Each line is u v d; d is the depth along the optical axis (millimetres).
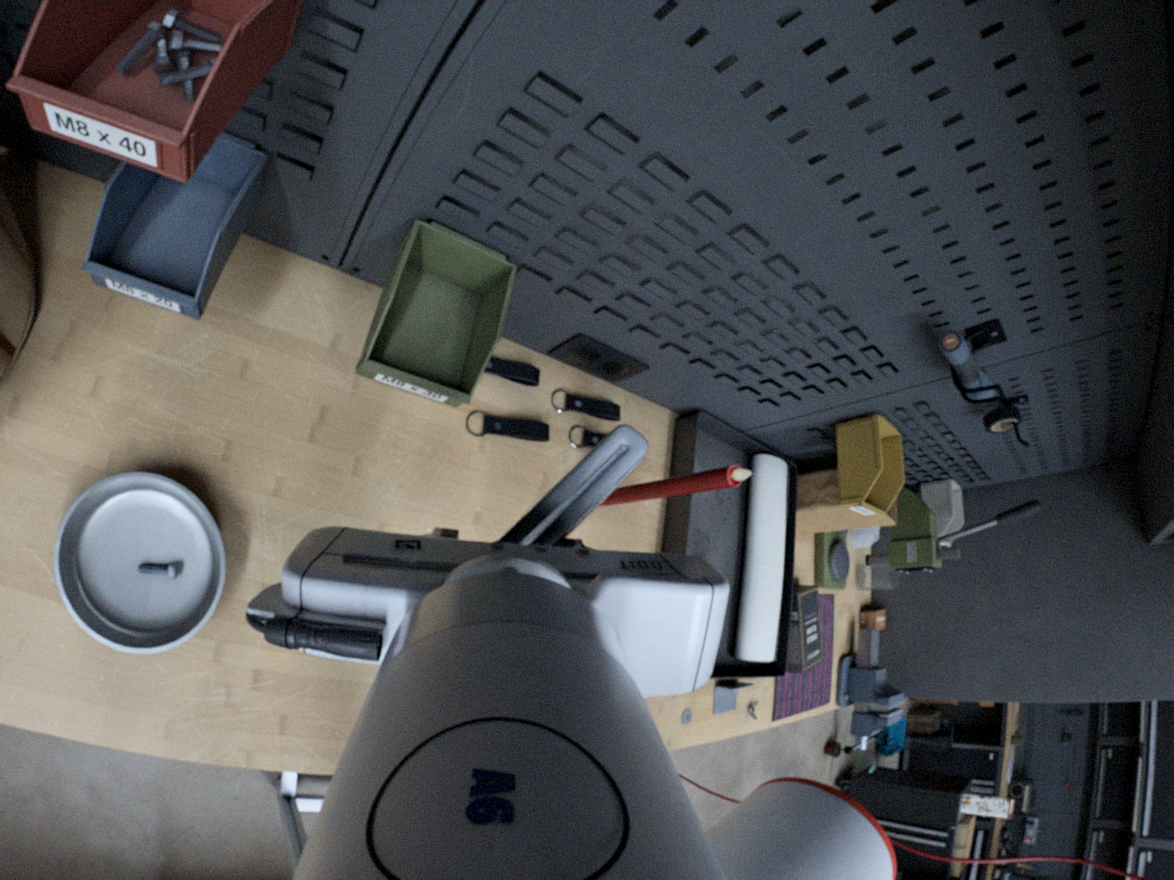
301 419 455
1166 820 1504
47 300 301
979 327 455
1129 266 306
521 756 67
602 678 102
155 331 372
